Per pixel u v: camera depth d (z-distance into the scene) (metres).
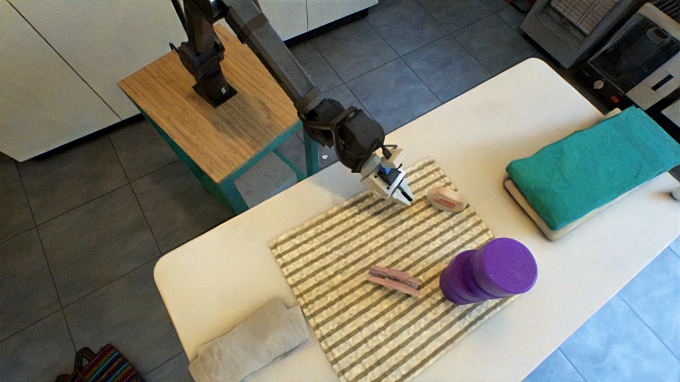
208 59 0.741
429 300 0.646
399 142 0.797
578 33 1.785
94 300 1.288
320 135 0.589
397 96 1.800
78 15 1.085
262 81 0.895
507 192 0.760
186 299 0.622
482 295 0.522
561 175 0.709
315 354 0.598
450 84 1.859
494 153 0.802
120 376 1.154
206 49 0.691
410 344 0.612
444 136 0.813
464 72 1.903
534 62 0.937
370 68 1.870
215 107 0.846
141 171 1.523
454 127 0.826
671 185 0.797
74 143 1.542
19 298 1.274
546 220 0.680
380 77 1.847
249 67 0.912
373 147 0.532
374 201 0.725
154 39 1.290
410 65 1.899
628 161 0.731
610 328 1.371
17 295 1.278
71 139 1.441
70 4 1.049
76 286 1.304
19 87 1.160
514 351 0.622
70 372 1.187
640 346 1.349
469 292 0.538
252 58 0.926
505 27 2.083
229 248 0.667
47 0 1.009
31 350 1.206
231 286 0.637
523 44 2.030
